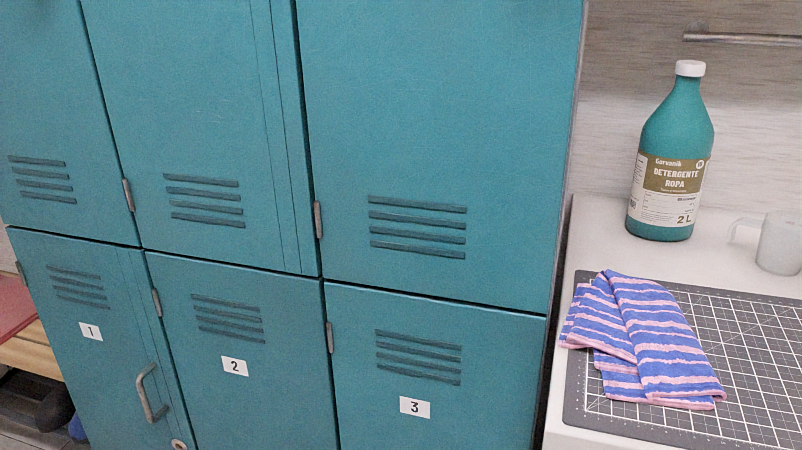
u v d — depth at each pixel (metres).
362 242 0.691
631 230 0.880
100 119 0.740
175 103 0.689
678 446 0.507
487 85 0.557
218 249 0.775
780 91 0.861
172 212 0.771
